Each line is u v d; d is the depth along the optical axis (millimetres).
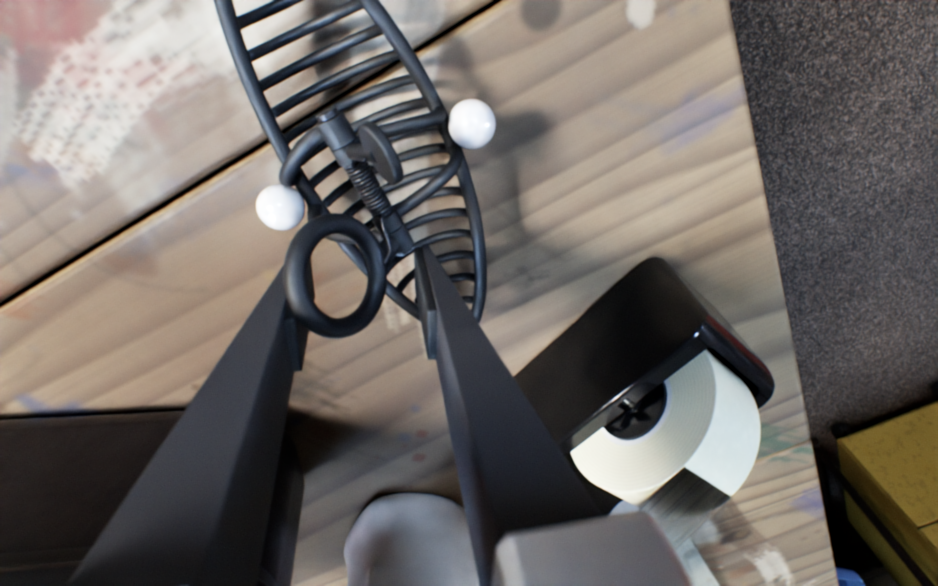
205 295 166
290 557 175
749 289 191
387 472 227
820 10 840
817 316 1234
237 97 134
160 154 140
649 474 141
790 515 289
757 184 166
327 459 218
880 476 1283
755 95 908
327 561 262
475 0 128
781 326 204
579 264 176
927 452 1273
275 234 157
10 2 117
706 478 139
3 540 136
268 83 119
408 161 149
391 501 231
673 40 138
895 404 1467
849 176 1024
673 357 145
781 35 855
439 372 102
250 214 152
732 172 163
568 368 176
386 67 146
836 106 937
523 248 170
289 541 176
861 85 920
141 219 157
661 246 176
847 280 1179
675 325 149
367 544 226
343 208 155
